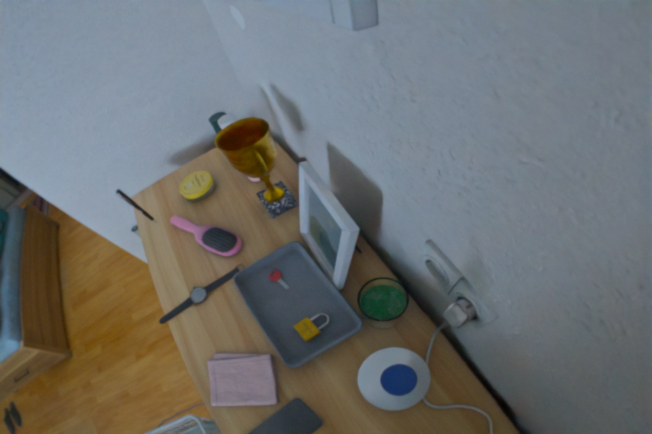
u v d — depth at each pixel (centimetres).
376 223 54.9
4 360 117.2
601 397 20.8
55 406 139.8
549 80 11.5
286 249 61.8
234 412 50.3
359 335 54.1
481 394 46.4
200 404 134.4
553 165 15.1
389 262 63.3
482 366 48.1
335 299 57.0
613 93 8.9
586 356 21.0
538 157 15.8
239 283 60.3
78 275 181.8
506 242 24.4
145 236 71.0
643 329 14.0
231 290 61.1
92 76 52.4
